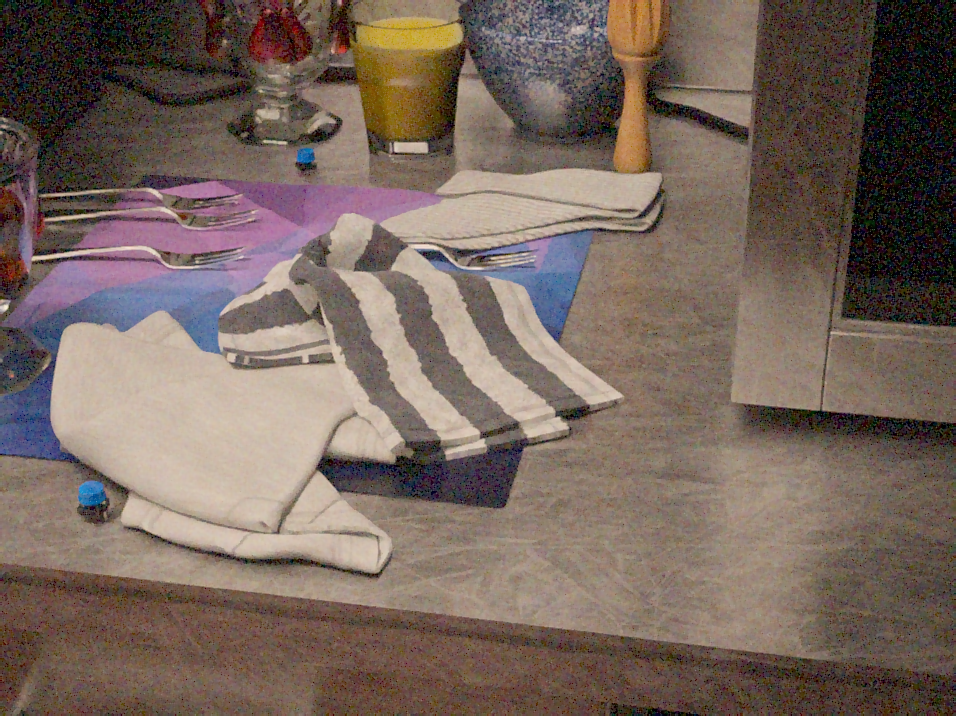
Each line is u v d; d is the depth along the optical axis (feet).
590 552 2.504
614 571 2.463
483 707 2.503
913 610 2.379
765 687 2.325
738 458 2.731
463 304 2.998
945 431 2.802
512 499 2.630
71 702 2.665
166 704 2.627
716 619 2.362
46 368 2.996
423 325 2.936
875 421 2.831
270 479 2.589
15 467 2.720
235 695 2.590
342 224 3.108
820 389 2.738
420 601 2.402
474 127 4.036
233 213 3.539
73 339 2.866
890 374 2.702
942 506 2.607
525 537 2.539
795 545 2.518
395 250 3.161
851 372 2.714
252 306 3.091
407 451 2.677
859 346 2.689
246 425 2.661
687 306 3.206
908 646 2.309
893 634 2.332
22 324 3.146
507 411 2.803
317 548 2.459
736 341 2.728
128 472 2.586
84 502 2.560
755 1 4.120
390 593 2.419
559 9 4.120
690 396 2.907
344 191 3.675
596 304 3.215
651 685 2.363
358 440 2.683
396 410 2.744
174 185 3.724
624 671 2.361
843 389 2.731
